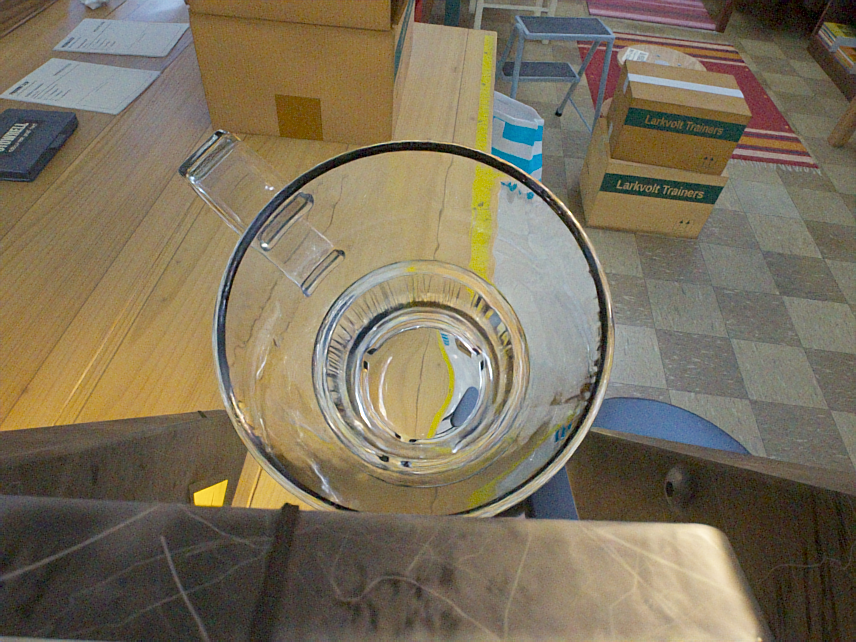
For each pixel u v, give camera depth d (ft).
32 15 2.606
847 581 0.165
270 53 1.844
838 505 0.170
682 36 10.889
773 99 9.362
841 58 9.805
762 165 7.921
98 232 1.670
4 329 1.411
